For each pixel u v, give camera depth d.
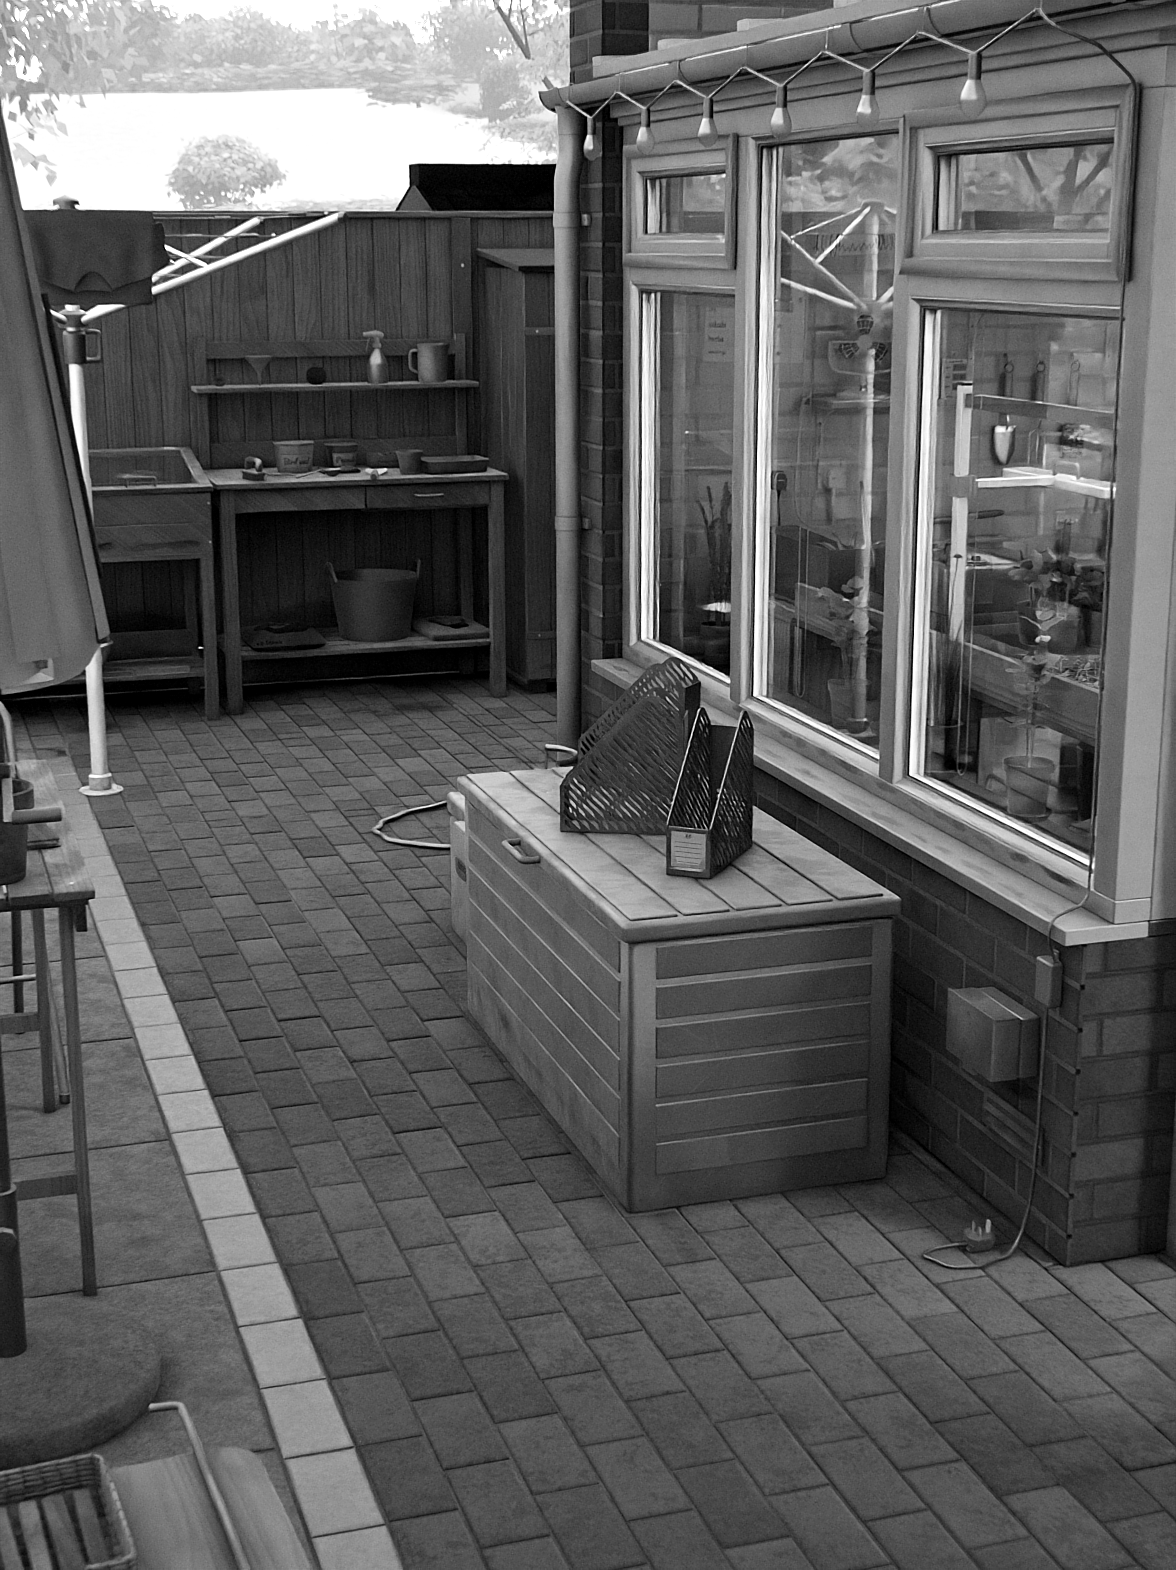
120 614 8.543
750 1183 4.054
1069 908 3.751
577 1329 3.584
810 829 4.697
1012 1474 3.156
